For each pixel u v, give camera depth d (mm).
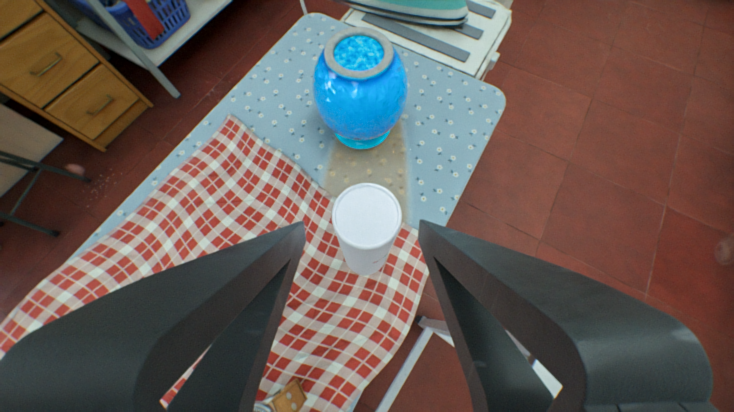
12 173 1286
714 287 1160
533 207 1282
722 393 1026
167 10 1298
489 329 81
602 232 1242
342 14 1730
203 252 340
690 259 1201
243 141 394
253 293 70
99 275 330
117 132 1400
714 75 1570
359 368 297
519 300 53
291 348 304
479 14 506
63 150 1376
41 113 1107
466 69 461
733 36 1680
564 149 1393
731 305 1135
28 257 1189
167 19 1319
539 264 66
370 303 320
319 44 466
